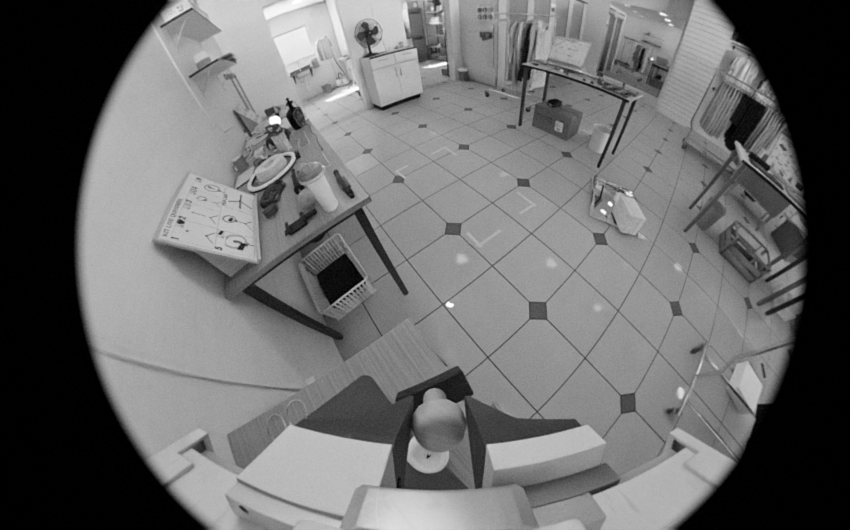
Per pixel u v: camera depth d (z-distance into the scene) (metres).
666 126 2.583
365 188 1.949
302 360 0.731
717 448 0.424
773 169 0.548
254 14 1.286
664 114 2.904
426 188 1.850
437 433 0.081
